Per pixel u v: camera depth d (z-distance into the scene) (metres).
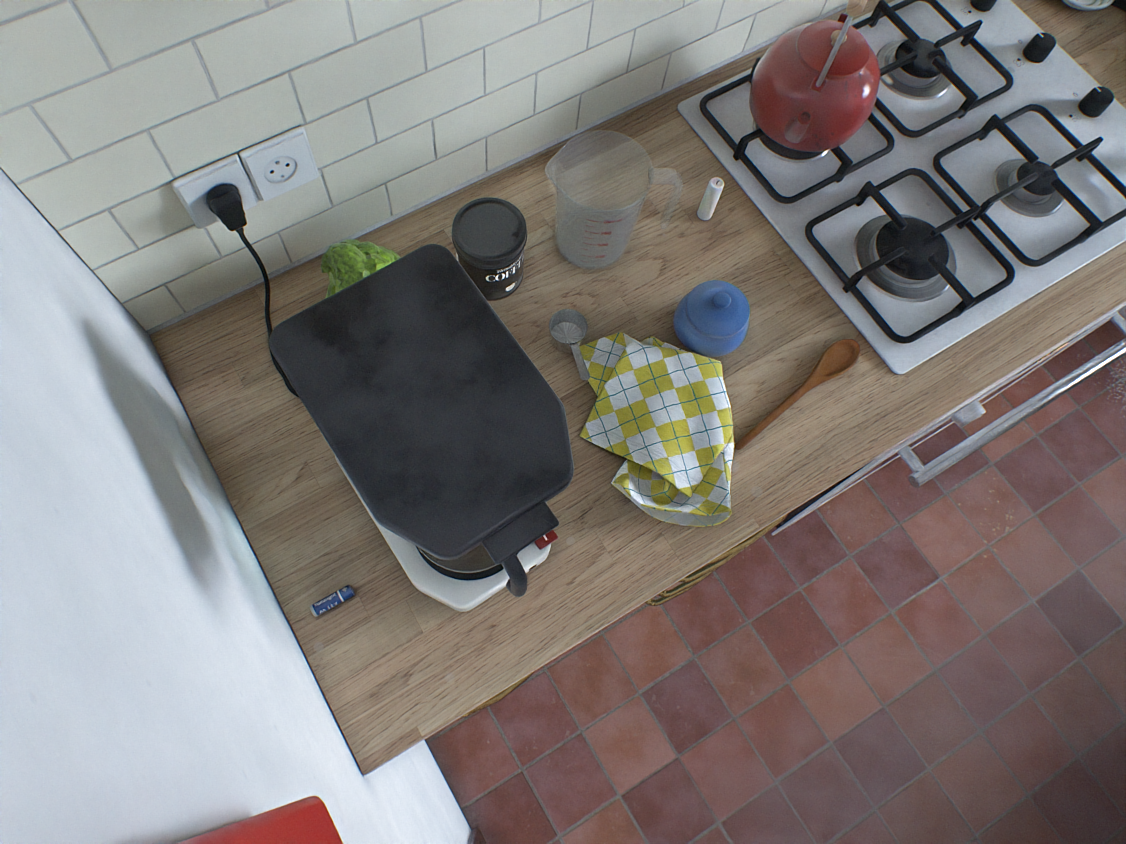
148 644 0.459
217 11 0.712
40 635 0.343
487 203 0.995
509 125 1.069
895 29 1.245
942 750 1.736
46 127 0.718
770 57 1.058
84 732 0.335
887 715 1.758
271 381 1.012
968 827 1.684
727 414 0.984
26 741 0.291
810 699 1.765
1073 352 2.091
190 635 0.543
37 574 0.371
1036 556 1.895
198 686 0.503
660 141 1.163
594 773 1.699
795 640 1.809
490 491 0.627
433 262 0.699
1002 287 1.066
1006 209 1.130
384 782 0.966
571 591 0.929
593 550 0.947
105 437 0.598
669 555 0.947
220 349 1.025
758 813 1.681
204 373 1.013
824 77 0.997
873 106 1.074
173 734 0.425
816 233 1.107
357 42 0.822
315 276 1.067
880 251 1.071
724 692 1.765
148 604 0.495
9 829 0.256
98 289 0.877
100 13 0.659
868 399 1.027
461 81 0.950
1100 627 1.839
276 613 0.876
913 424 1.016
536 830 1.657
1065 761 1.735
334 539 0.943
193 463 0.873
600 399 1.002
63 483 0.464
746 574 1.859
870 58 1.040
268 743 0.584
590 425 0.998
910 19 1.253
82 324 0.718
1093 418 2.025
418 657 0.898
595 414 1.000
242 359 1.021
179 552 0.627
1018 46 1.240
